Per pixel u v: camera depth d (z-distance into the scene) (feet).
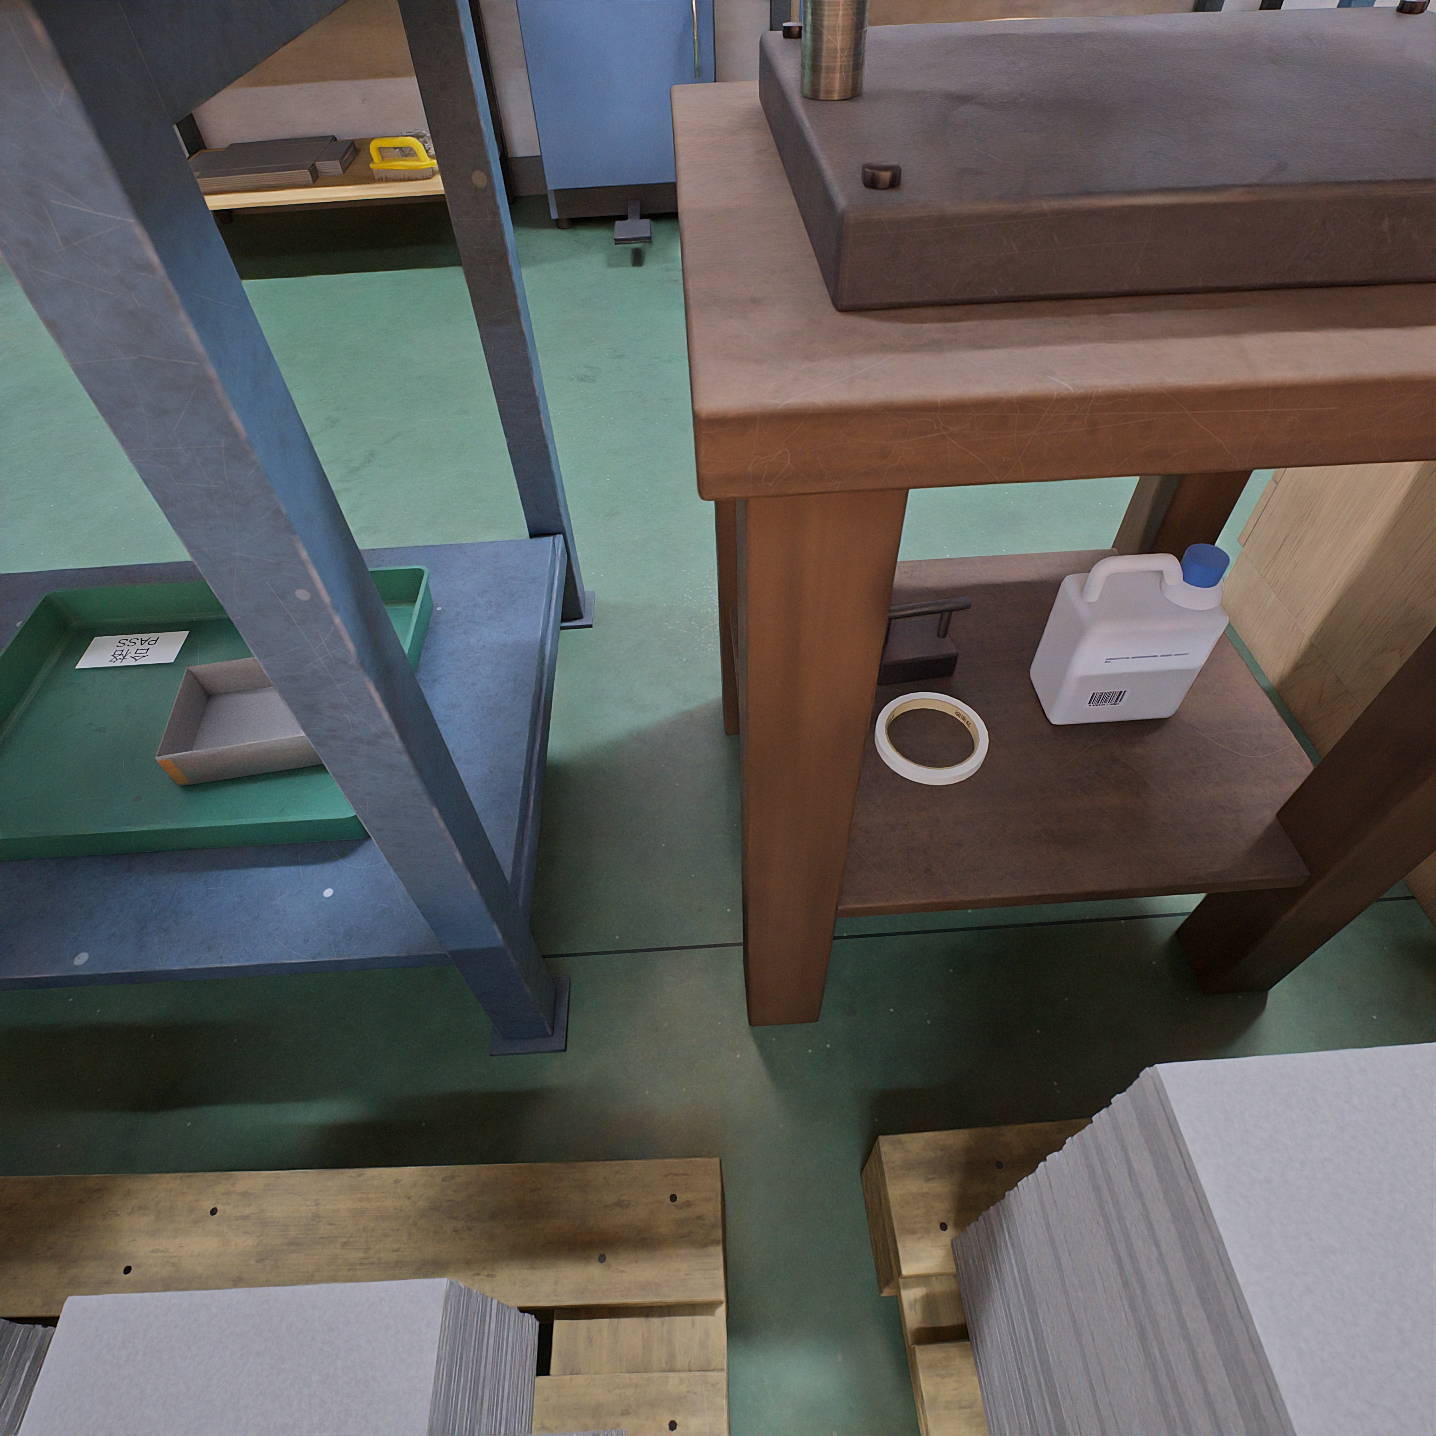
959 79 1.402
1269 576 3.476
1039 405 0.967
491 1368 1.429
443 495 4.660
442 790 1.683
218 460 1.036
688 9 6.178
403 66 7.212
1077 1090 2.469
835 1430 1.977
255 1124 2.487
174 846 2.392
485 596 3.137
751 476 1.021
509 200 7.839
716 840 3.096
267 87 7.266
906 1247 1.865
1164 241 1.050
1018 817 2.267
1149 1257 0.955
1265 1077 0.905
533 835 2.581
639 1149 2.407
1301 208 1.027
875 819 2.279
